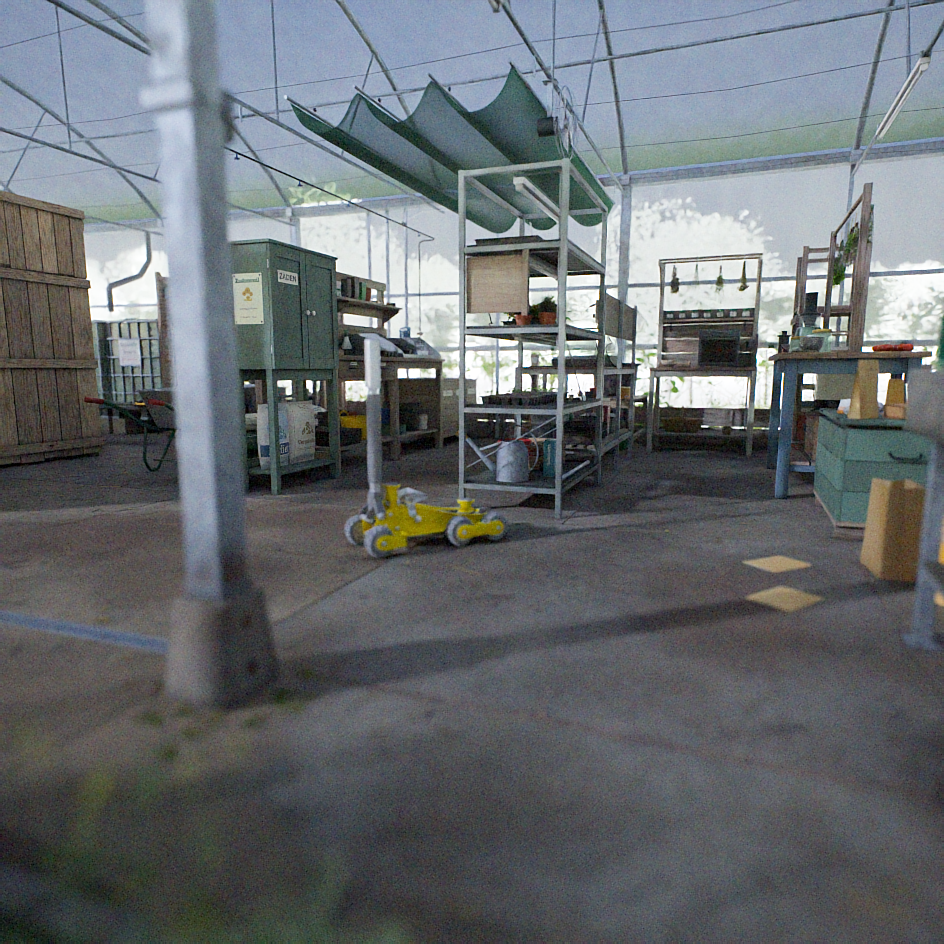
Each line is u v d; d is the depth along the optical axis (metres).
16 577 2.586
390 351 5.687
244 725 1.506
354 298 5.988
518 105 3.840
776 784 1.308
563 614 2.193
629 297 12.322
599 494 4.282
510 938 0.955
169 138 1.455
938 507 1.901
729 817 1.211
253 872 1.078
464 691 1.671
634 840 1.151
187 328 1.509
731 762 1.378
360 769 1.349
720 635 2.023
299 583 2.506
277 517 3.603
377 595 2.373
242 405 4.265
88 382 5.965
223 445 1.564
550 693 1.662
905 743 1.455
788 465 4.121
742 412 6.814
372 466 2.887
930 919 0.998
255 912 1.001
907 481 2.698
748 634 2.032
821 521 3.541
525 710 1.580
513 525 3.432
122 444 7.018
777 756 1.401
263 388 5.102
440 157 4.457
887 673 1.785
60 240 5.661
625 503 3.990
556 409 3.541
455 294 7.709
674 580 2.544
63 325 5.722
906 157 5.999
